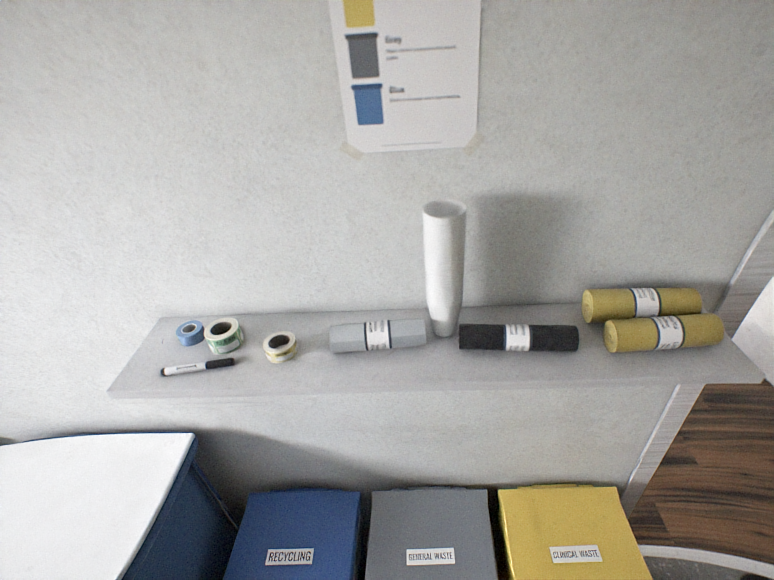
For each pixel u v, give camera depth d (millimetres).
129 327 941
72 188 739
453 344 798
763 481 1885
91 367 1025
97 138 684
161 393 753
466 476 1307
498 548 1616
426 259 714
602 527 1159
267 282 858
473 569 1097
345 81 627
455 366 753
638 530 1729
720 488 1855
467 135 672
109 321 930
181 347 836
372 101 643
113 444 1095
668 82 622
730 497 1827
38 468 1065
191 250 813
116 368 1026
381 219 766
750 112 651
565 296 869
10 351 989
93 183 731
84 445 1100
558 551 1112
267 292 874
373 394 1072
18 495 1020
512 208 750
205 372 778
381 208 752
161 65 617
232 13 577
